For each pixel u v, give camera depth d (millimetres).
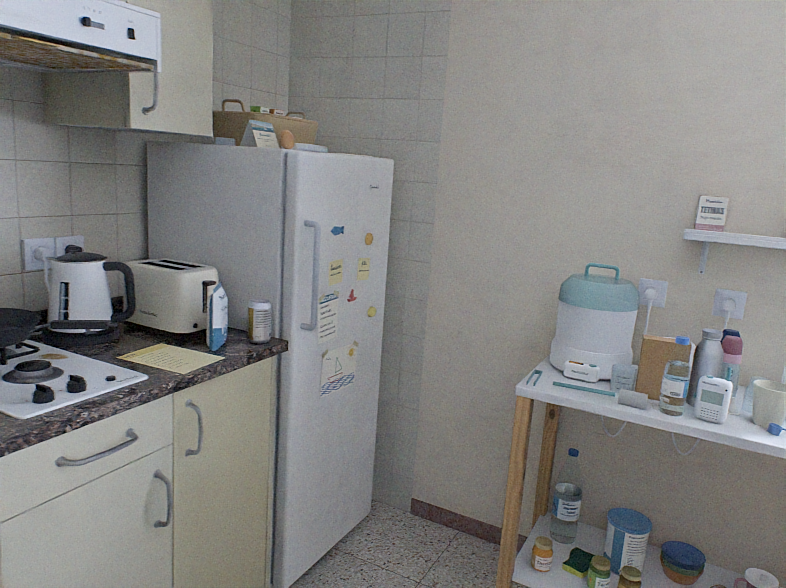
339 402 2070
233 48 2244
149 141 1927
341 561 2233
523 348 2241
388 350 2509
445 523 2492
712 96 1854
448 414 2424
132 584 1434
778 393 1539
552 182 2107
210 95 1743
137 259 2013
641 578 1912
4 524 1138
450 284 2338
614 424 2130
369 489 2376
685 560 1951
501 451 2342
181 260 1939
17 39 1162
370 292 2142
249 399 1705
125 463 1360
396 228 2410
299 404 1859
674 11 1868
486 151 2198
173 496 1507
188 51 1652
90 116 1589
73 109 1615
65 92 1619
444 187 2292
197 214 1880
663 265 1984
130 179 1943
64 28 1236
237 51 2264
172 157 1892
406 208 2377
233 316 1873
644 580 1904
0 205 1611
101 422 1288
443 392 2420
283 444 1855
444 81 2232
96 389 1296
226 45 2212
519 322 2234
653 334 2028
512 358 2267
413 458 2529
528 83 2096
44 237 1727
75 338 1576
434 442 2472
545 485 2196
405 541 2377
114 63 1404
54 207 1739
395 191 2389
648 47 1914
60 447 1213
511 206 2185
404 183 2366
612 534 1915
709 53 1842
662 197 1956
